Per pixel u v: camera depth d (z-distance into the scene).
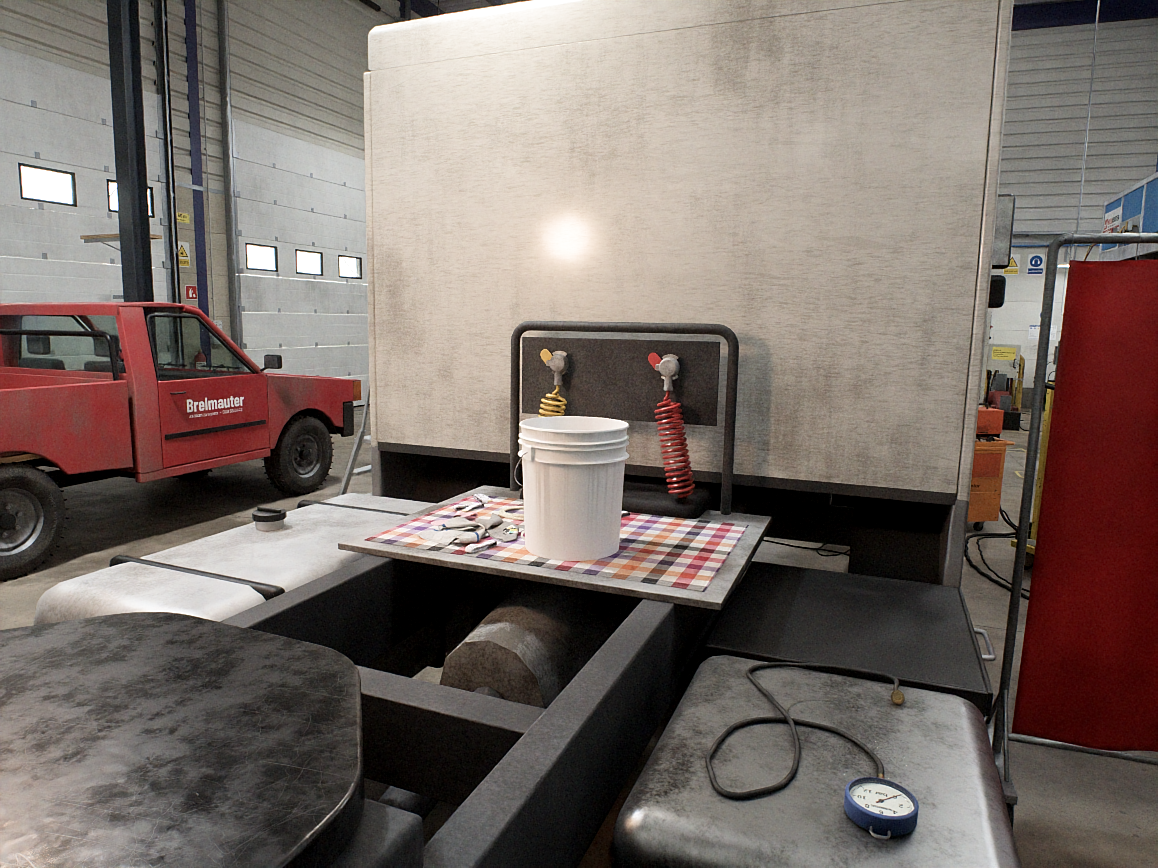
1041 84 14.895
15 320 5.876
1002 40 2.139
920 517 2.726
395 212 2.997
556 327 2.662
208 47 10.409
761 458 2.573
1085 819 2.476
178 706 0.888
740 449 2.596
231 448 6.082
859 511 2.805
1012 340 15.691
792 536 4.469
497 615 2.005
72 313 5.367
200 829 0.673
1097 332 2.367
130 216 7.351
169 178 9.935
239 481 7.486
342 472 8.017
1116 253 8.945
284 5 11.625
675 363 2.458
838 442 2.469
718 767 1.211
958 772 1.200
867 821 1.050
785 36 2.361
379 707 1.385
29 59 8.152
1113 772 2.744
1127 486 2.362
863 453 2.443
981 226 2.231
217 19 10.533
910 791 1.150
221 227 10.865
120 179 7.338
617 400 2.601
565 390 2.670
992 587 4.749
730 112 2.457
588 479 1.962
